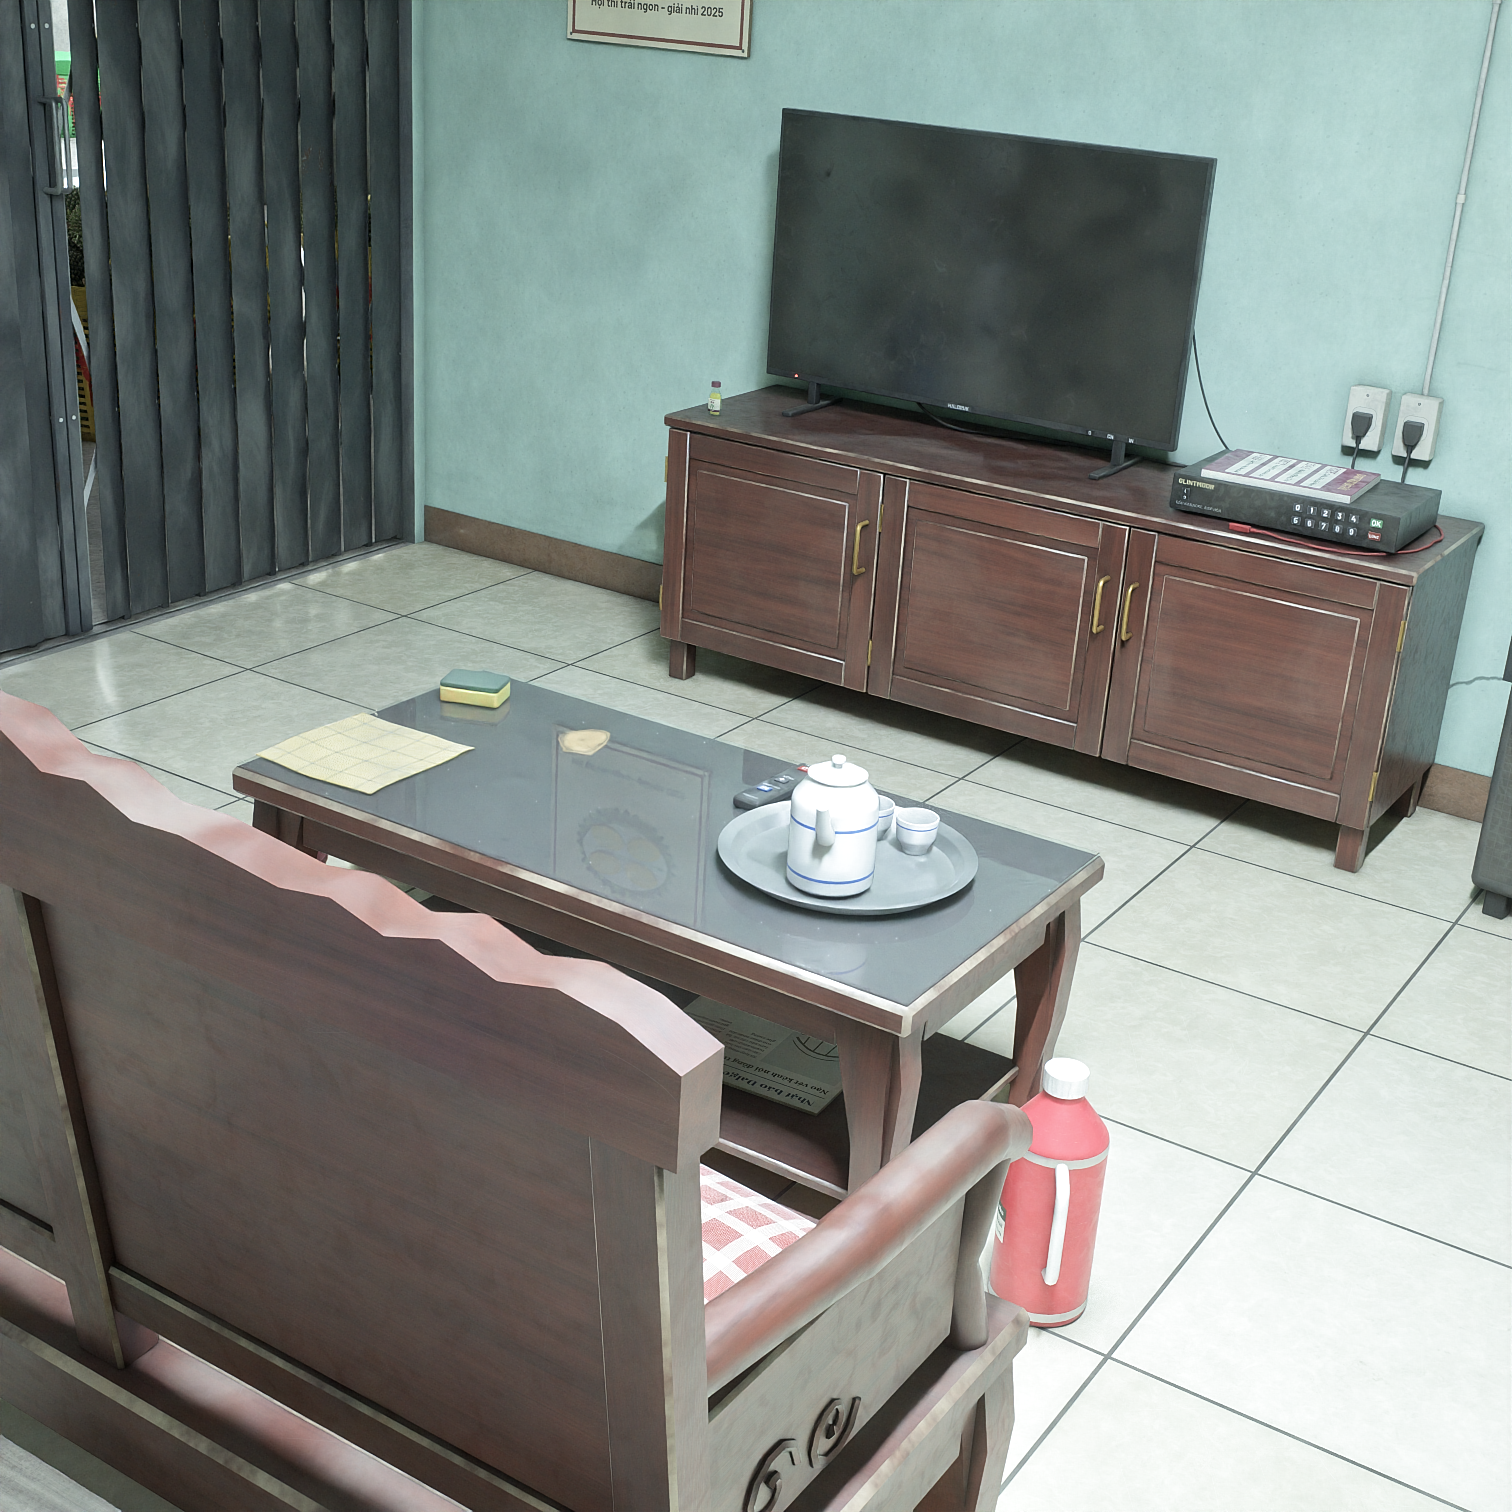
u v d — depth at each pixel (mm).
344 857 2861
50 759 1450
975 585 4088
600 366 4992
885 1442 1711
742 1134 2679
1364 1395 2465
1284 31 3880
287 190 4782
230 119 4578
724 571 4417
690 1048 1206
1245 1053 3207
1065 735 4073
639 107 4715
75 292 5969
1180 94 4023
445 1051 1290
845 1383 1622
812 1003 2442
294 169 4794
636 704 4450
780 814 2800
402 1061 1352
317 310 4954
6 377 4260
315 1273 1524
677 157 4698
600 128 4791
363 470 5243
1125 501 3925
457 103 4997
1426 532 3844
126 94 4336
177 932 1406
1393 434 3988
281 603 4934
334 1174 1454
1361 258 3924
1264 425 4124
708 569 4439
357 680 4485
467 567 5283
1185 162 3876
